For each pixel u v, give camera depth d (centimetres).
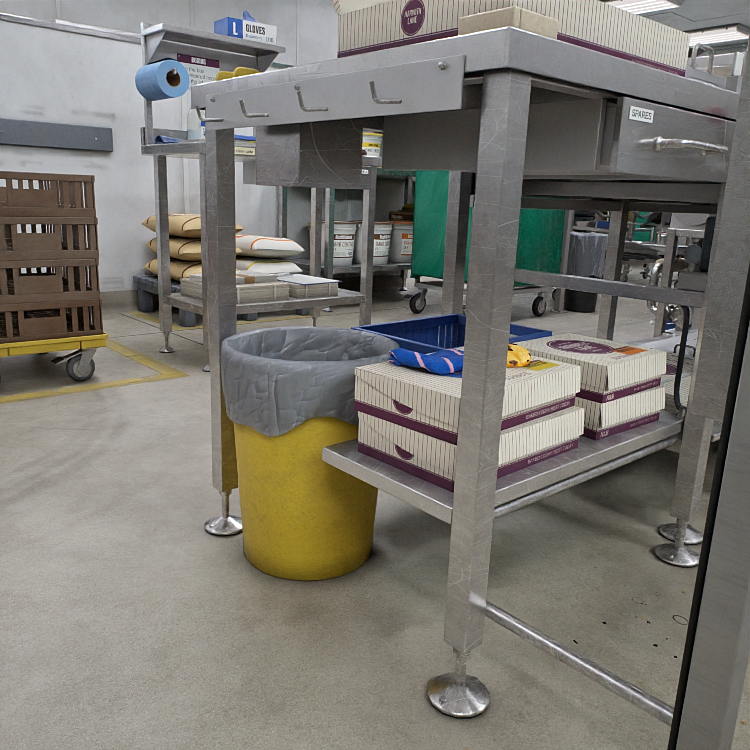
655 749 91.9
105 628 112.5
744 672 69.1
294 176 116.0
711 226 144.2
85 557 133.6
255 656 107.1
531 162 101.8
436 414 98.5
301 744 90.4
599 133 93.5
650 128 95.4
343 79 94.3
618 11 90.4
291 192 453.2
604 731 94.7
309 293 301.9
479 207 82.8
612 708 99.1
